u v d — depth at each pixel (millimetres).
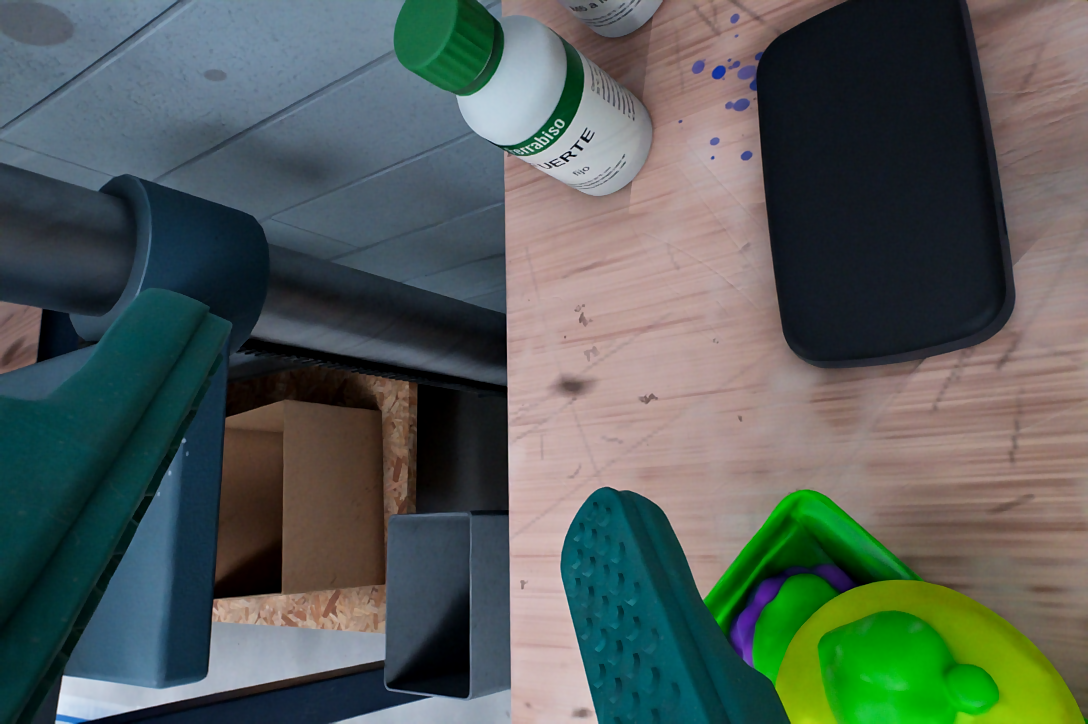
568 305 329
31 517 59
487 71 255
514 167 359
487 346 828
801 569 214
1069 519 217
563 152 286
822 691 154
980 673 130
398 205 902
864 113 251
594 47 341
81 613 58
